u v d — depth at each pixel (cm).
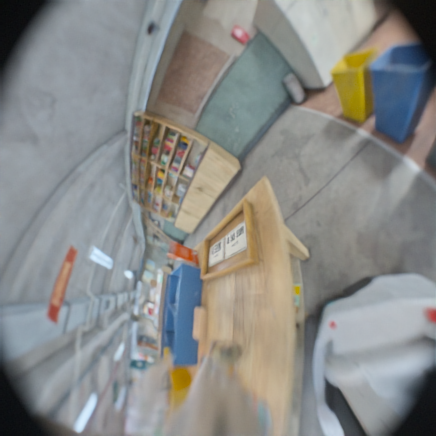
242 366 10.7
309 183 70.9
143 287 1038.4
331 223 44.6
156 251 693.3
